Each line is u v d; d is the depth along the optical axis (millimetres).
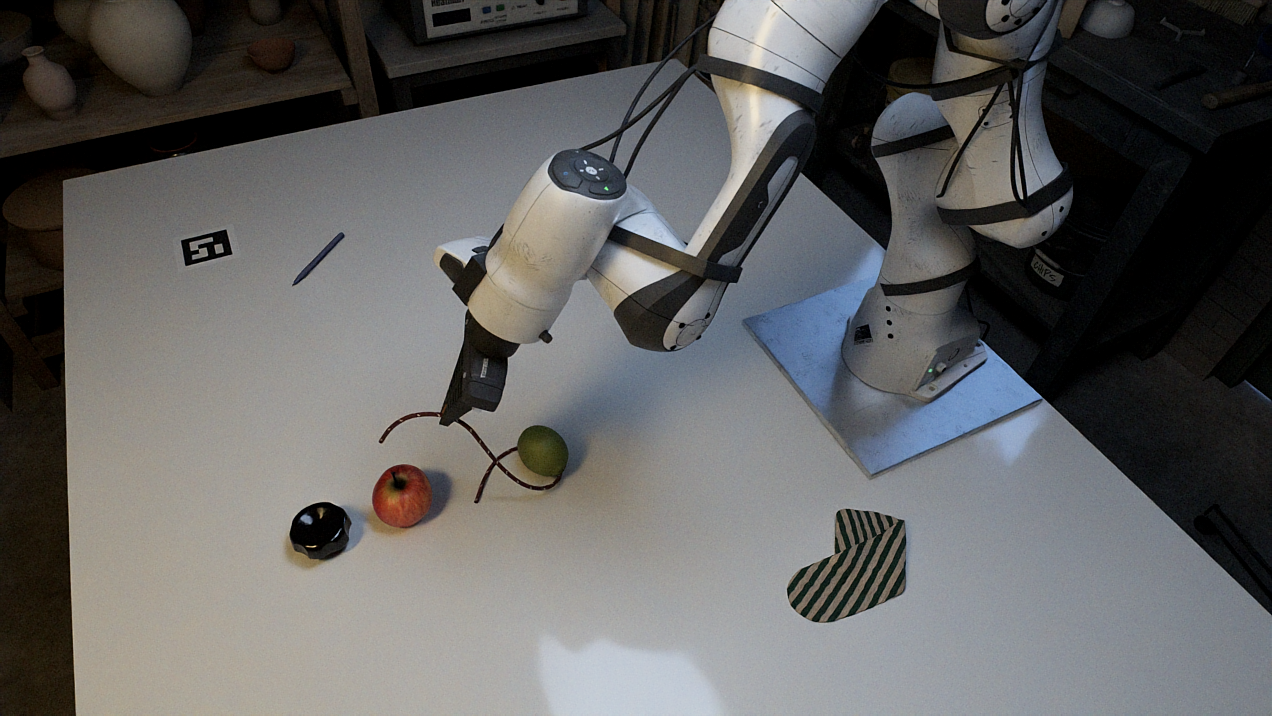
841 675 865
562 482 1020
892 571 945
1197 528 1916
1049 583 954
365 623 877
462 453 1043
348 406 1086
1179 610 937
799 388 1137
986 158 846
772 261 1347
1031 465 1077
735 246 702
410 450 1041
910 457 1061
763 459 1061
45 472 1865
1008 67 751
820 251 1373
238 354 1141
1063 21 1692
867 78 3123
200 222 1341
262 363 1131
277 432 1050
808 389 1135
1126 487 1059
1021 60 757
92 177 1415
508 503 994
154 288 1225
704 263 694
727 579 938
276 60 1854
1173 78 1582
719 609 911
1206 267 2065
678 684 850
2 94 1788
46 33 2015
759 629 897
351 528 958
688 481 1031
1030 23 726
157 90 1778
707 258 695
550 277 707
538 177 679
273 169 1457
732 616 906
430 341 1178
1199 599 948
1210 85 1604
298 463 1018
